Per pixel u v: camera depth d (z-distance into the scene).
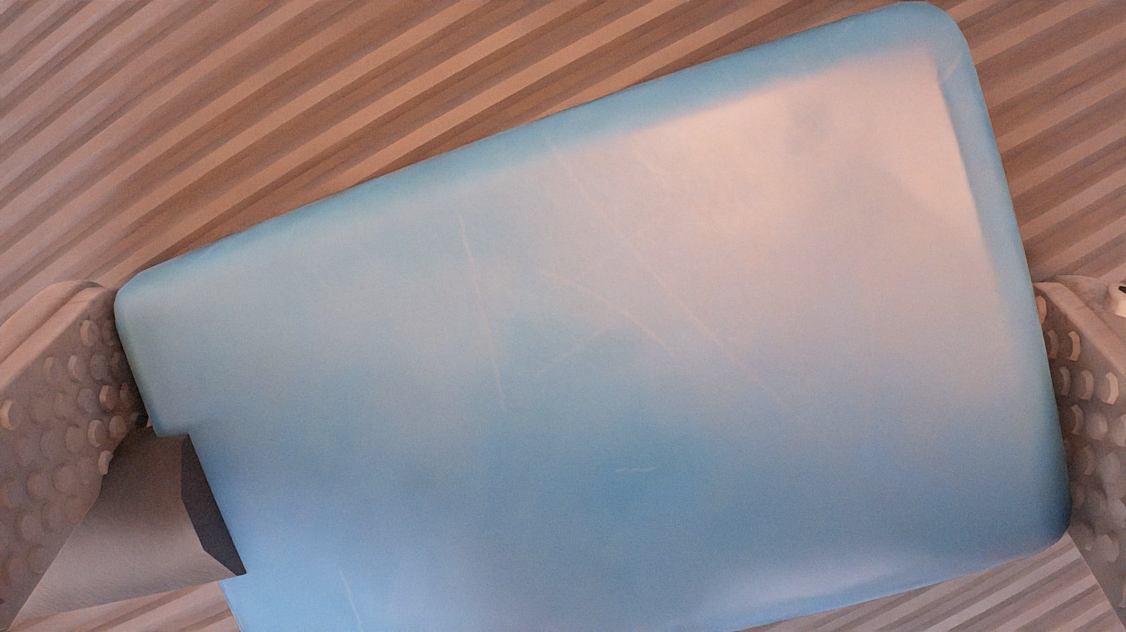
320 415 0.087
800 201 0.074
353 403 0.086
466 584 0.088
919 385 0.075
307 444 0.088
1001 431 0.074
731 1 0.108
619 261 0.078
